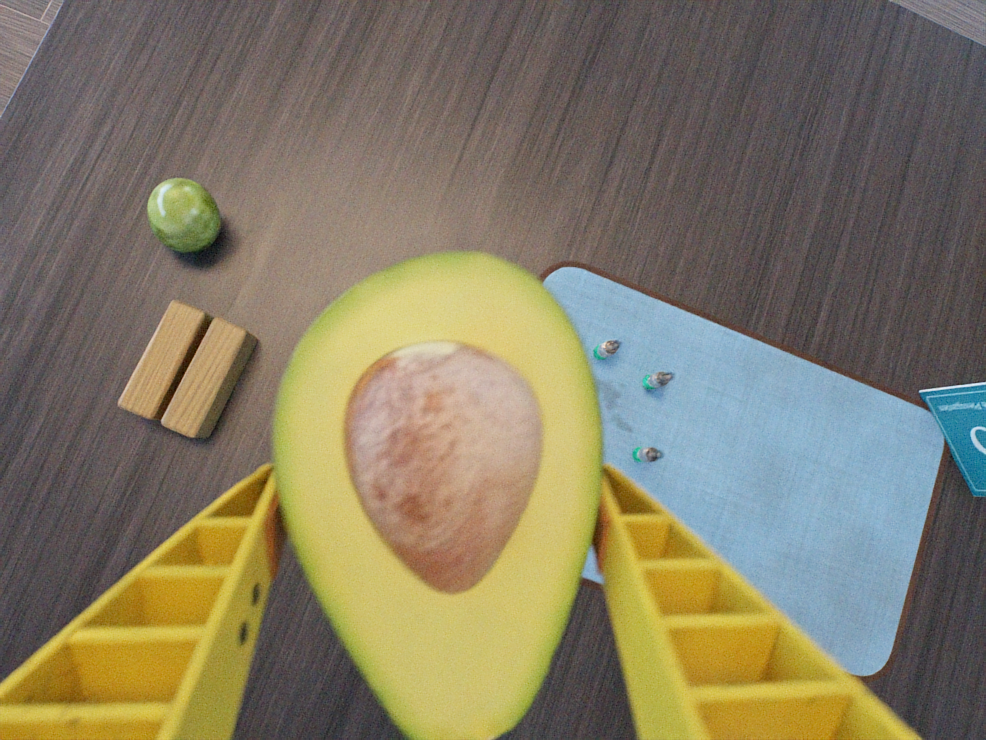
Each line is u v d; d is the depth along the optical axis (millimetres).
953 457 491
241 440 426
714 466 464
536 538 151
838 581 466
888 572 472
